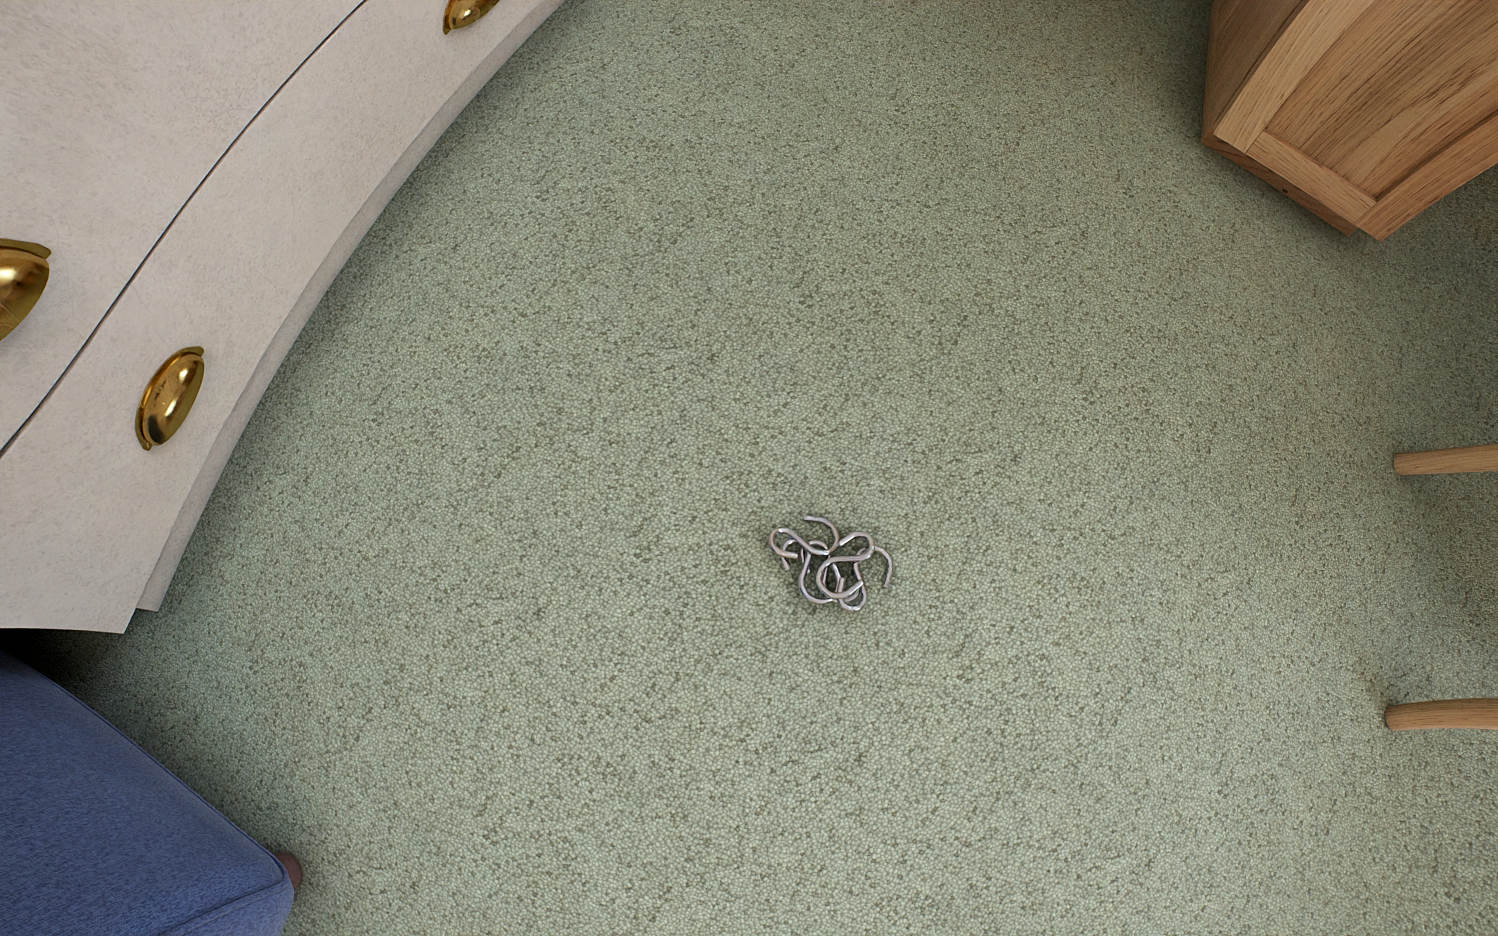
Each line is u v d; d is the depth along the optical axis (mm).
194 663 615
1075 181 780
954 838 588
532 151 782
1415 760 592
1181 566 656
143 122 390
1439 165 591
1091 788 598
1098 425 695
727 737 613
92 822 397
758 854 585
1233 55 706
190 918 383
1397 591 645
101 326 424
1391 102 569
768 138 786
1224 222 774
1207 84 834
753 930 565
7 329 351
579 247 744
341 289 733
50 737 454
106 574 501
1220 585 650
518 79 818
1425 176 607
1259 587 649
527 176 772
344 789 588
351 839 575
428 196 766
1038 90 821
